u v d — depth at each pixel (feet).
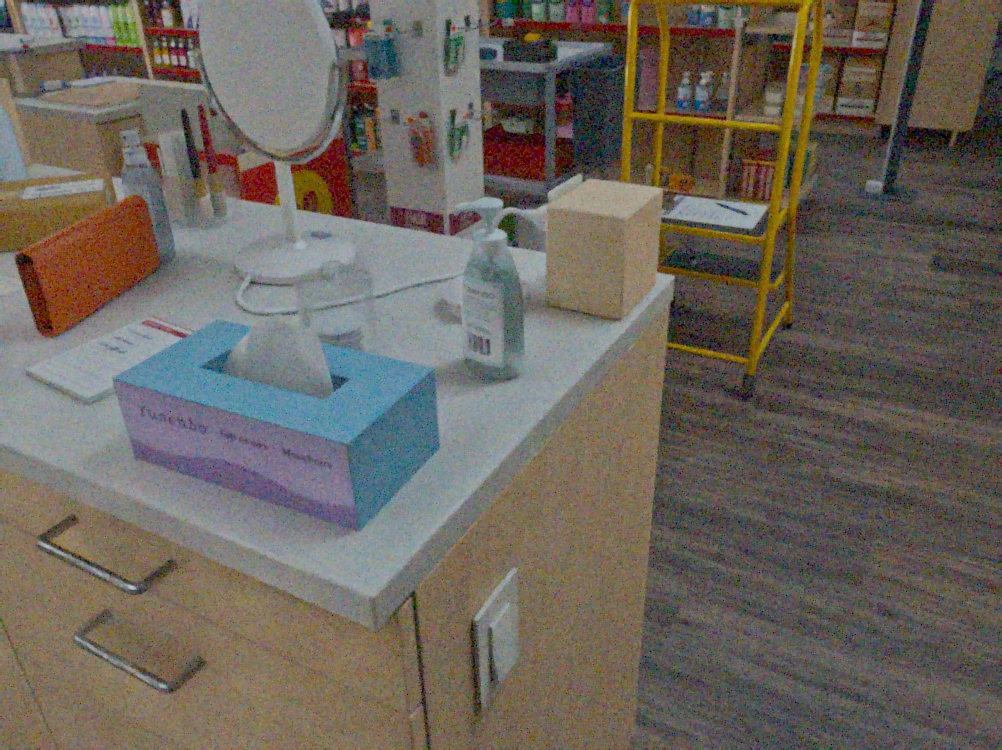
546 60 8.202
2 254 3.581
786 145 6.957
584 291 2.883
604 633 3.481
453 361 2.639
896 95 16.534
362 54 8.879
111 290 3.079
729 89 12.127
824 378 8.514
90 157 9.137
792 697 5.093
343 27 15.601
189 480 2.108
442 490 2.050
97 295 3.006
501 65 8.149
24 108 9.322
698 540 6.375
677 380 8.542
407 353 2.694
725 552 6.250
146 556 2.335
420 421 2.081
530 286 3.154
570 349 2.694
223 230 3.796
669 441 7.567
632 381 3.030
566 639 3.020
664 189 13.014
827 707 5.024
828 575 6.012
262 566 1.892
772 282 8.608
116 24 17.257
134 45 17.258
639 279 2.941
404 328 2.857
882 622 5.609
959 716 4.949
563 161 8.971
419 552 1.871
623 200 2.837
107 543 2.421
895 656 5.353
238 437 1.957
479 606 2.243
